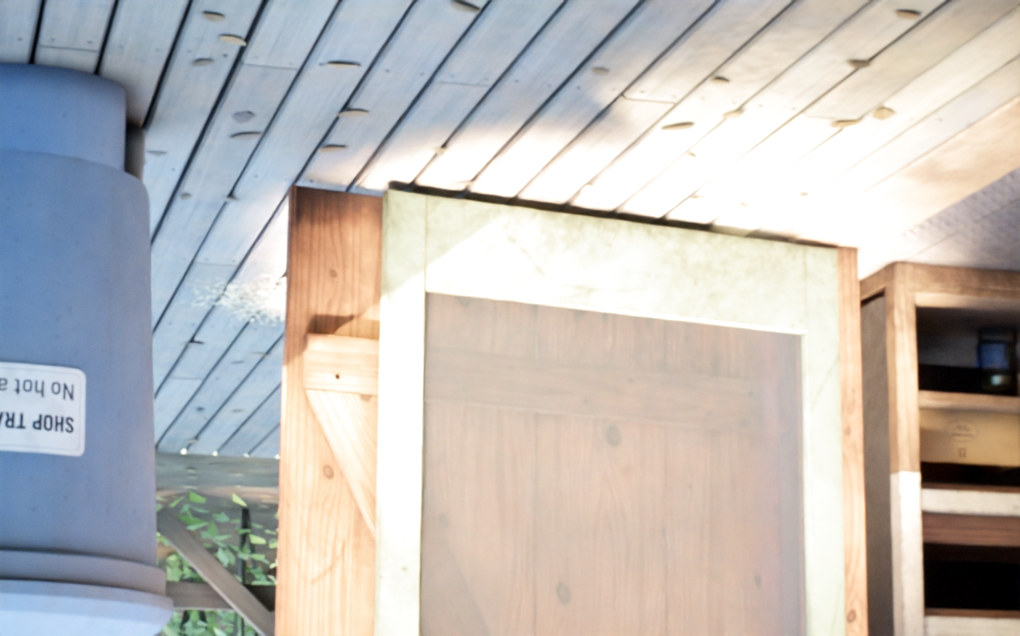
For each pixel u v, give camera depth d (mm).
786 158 3542
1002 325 4451
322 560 3590
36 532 2975
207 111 3362
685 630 3837
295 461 3604
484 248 3745
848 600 3928
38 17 3098
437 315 3758
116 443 3085
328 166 3639
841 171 3605
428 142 3497
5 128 3119
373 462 3637
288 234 3687
